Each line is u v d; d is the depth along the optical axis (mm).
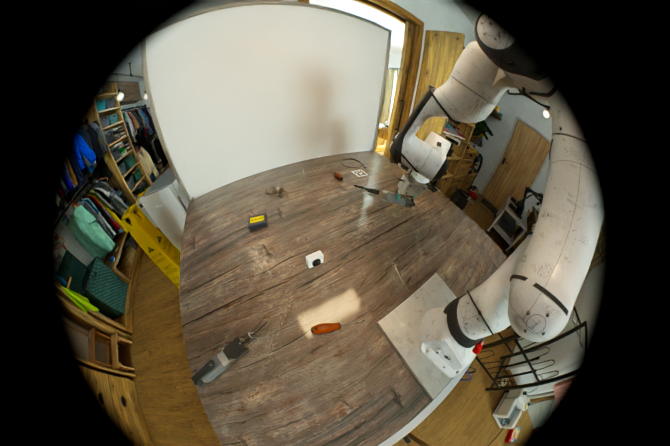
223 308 400
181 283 428
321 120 829
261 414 236
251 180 832
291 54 432
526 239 145
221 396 244
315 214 656
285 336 373
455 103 169
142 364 556
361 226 624
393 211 694
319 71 568
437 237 611
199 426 433
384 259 533
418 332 367
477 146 2168
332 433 218
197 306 390
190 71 257
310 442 199
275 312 411
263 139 752
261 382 291
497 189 2164
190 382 649
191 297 404
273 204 691
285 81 549
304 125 808
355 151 1140
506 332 879
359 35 412
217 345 331
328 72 589
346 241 574
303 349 356
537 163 1053
